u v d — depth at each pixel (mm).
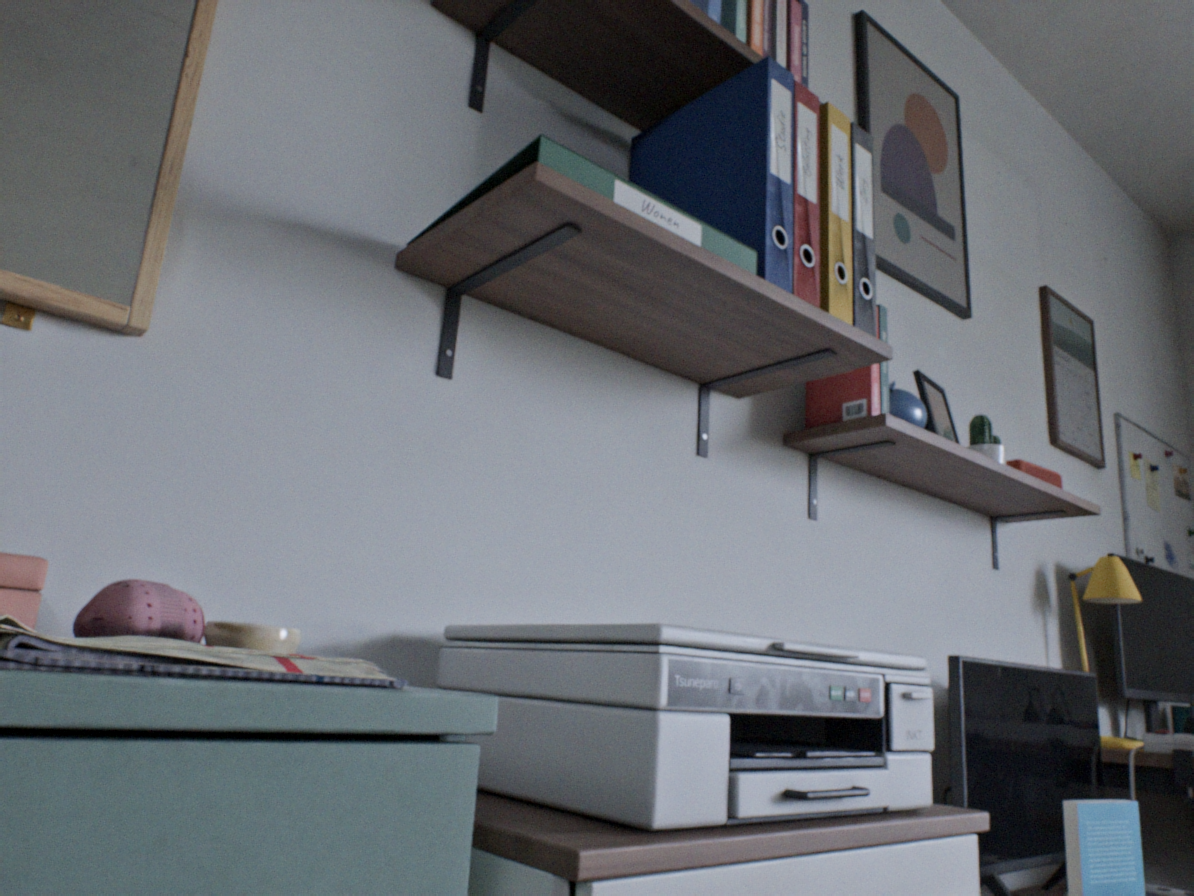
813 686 811
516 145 1156
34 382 753
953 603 1718
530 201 844
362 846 439
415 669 947
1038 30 2190
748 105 1116
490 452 1054
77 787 364
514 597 1045
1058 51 2256
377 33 1039
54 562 743
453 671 906
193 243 860
